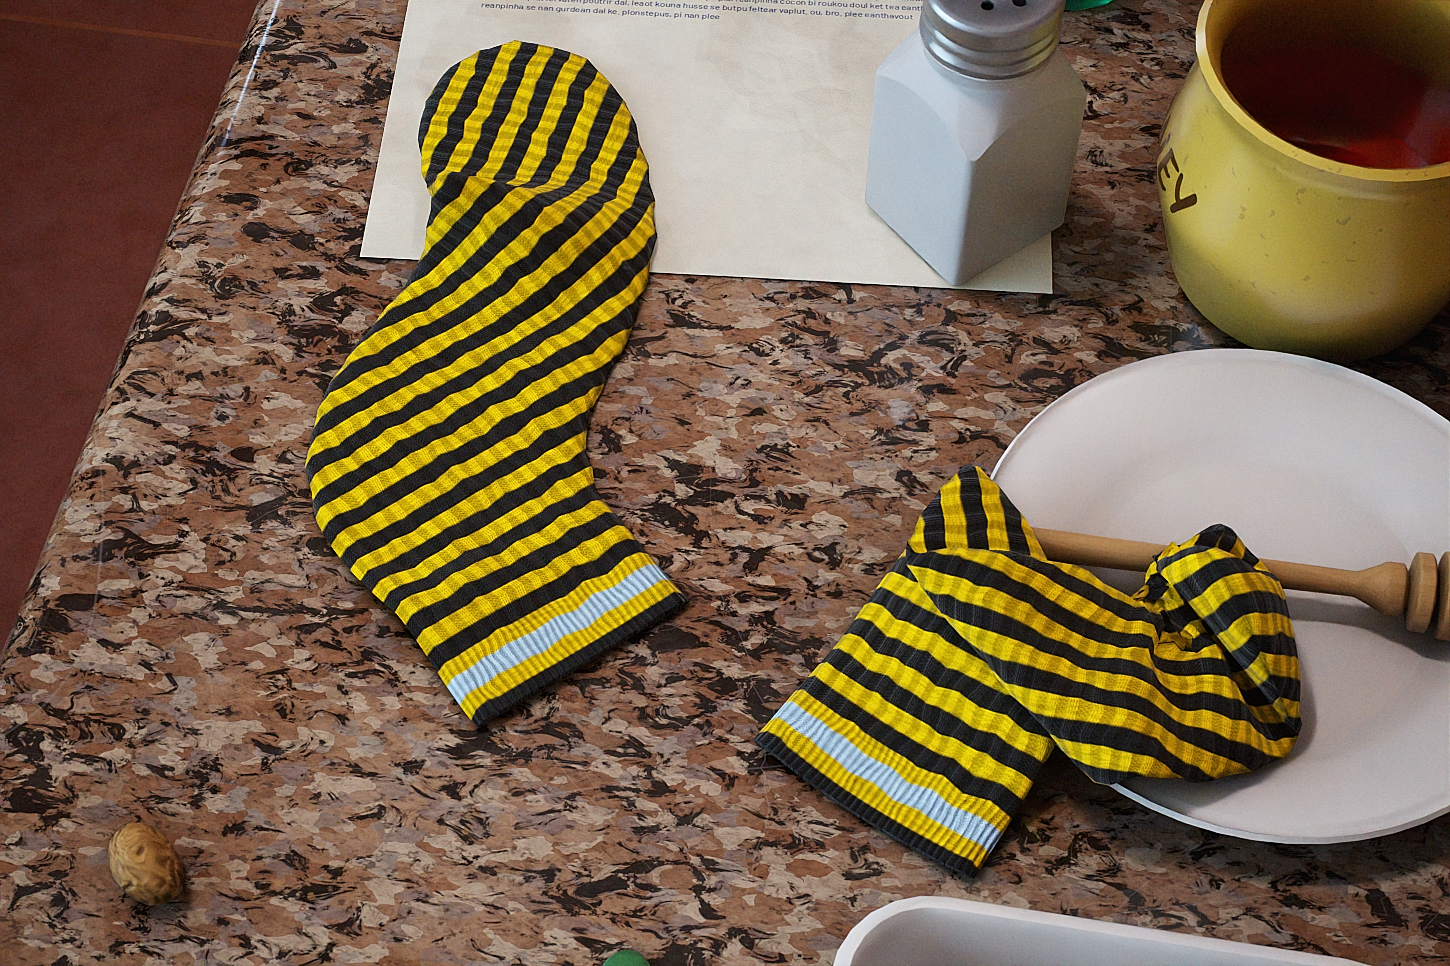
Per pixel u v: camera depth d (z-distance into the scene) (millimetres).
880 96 728
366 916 629
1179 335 743
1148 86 803
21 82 2047
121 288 1919
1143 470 703
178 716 663
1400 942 628
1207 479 703
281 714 663
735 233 763
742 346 738
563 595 680
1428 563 659
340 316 743
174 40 2077
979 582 645
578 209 746
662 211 768
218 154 783
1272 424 710
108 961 621
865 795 646
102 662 672
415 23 815
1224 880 638
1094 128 792
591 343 732
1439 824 648
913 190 739
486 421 715
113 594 685
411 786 651
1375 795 637
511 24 815
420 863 638
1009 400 728
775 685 670
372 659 674
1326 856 642
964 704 650
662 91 798
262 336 739
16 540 1781
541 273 738
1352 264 687
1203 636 650
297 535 697
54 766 653
